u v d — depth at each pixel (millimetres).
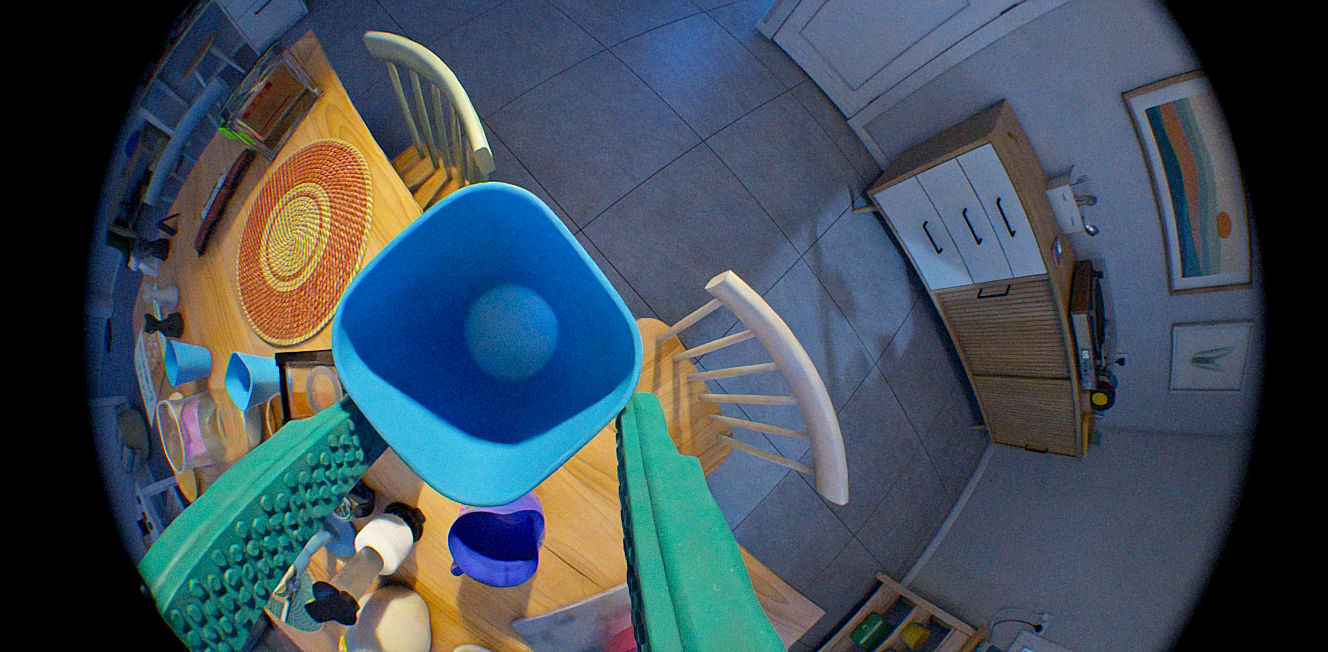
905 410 1526
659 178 1238
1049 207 792
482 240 97
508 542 367
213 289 250
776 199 1361
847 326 1431
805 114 1430
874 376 1469
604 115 1190
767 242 1341
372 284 65
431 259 82
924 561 1544
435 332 117
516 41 1096
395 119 970
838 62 1265
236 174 244
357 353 65
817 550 1379
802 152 1409
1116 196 557
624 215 1202
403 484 359
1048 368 990
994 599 996
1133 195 473
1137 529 463
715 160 1298
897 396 1510
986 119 801
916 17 814
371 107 933
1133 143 364
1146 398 681
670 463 64
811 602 512
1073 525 878
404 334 92
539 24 1120
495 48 1073
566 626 394
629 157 1212
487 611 375
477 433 101
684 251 1254
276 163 293
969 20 654
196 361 204
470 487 74
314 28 751
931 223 1122
